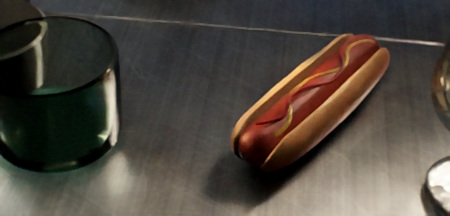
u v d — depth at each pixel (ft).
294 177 1.539
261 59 1.853
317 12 2.022
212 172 1.547
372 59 1.687
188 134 1.636
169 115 1.684
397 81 1.794
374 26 1.975
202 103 1.718
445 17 2.014
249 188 1.513
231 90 1.757
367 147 1.613
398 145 1.619
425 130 1.659
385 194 1.507
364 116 1.692
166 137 1.627
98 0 2.051
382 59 1.707
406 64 1.847
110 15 1.994
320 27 1.967
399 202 1.490
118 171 1.545
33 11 1.766
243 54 1.868
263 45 1.899
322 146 1.613
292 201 1.488
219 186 1.516
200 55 1.862
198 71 1.811
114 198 1.486
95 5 2.031
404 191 1.514
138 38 1.914
